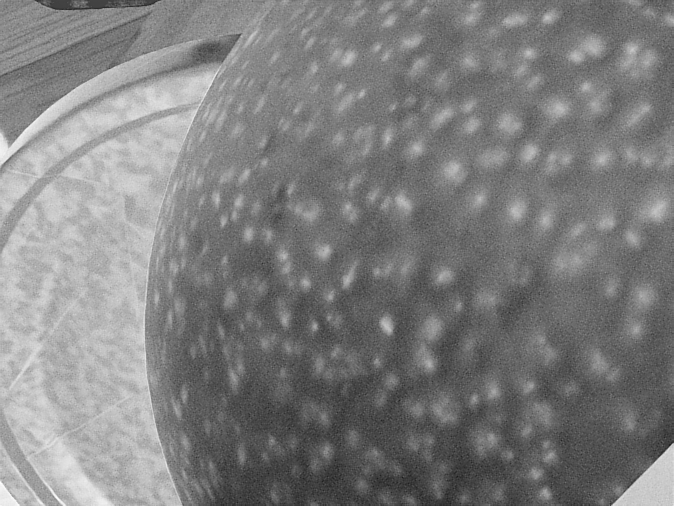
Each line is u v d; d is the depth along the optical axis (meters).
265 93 0.102
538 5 0.092
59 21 0.321
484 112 0.090
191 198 0.106
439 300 0.089
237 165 0.102
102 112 0.239
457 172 0.090
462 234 0.089
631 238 0.085
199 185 0.105
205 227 0.103
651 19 0.090
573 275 0.086
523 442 0.087
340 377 0.093
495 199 0.089
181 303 0.105
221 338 0.100
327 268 0.094
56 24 0.321
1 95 0.333
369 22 0.098
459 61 0.093
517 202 0.088
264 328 0.097
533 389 0.087
